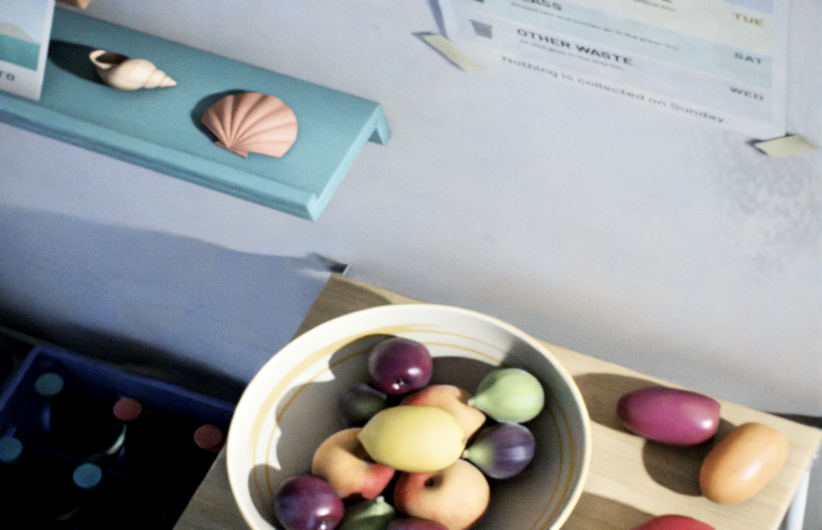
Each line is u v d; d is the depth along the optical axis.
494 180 1.519
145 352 2.477
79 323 2.470
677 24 1.181
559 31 1.247
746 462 1.634
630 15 1.194
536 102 1.361
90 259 2.175
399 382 1.679
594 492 1.689
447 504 1.622
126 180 1.869
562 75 1.303
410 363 1.669
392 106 1.463
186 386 2.562
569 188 1.477
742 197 1.374
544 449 1.674
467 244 1.672
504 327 1.672
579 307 1.709
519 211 1.558
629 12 1.191
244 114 1.459
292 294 2.002
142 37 1.513
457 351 1.712
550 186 1.487
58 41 1.520
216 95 1.483
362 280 1.872
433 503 1.622
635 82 1.273
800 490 1.807
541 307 1.747
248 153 1.458
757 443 1.641
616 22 1.208
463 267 1.729
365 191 1.649
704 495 1.648
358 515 1.637
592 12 1.208
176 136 1.471
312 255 1.861
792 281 1.476
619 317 1.693
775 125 1.253
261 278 1.993
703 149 1.328
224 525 1.713
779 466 1.651
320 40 1.405
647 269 1.566
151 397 2.459
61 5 1.531
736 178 1.349
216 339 2.283
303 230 1.804
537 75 1.318
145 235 2.011
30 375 2.441
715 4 1.143
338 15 1.355
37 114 1.477
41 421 2.518
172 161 1.446
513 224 1.589
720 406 1.677
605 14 1.204
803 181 1.314
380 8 1.320
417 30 1.329
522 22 1.255
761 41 1.161
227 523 1.714
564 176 1.460
